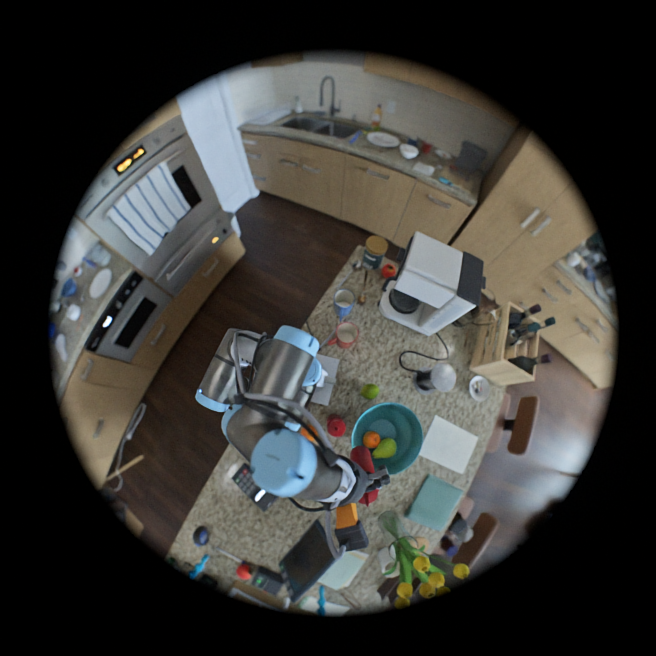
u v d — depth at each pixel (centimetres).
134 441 140.1
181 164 87.7
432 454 70.7
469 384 79.5
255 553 55.7
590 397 165.8
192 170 96.6
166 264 120.3
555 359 180.4
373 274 93.6
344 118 152.4
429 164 129.4
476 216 128.1
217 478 64.8
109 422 114.3
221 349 39.9
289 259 202.1
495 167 113.9
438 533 59.9
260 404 23.0
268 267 198.5
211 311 182.3
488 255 149.2
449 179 120.8
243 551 55.5
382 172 139.0
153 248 97.8
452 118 111.7
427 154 135.1
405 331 85.7
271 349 26.5
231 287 190.6
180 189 124.0
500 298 177.6
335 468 21.0
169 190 86.5
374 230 199.3
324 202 197.5
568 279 112.7
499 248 137.2
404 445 68.6
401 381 79.3
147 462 135.7
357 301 89.1
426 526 61.2
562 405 163.5
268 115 154.5
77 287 87.6
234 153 169.1
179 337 173.3
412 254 57.5
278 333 27.4
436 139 135.2
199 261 145.7
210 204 125.1
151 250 97.4
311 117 156.2
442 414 75.6
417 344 84.2
